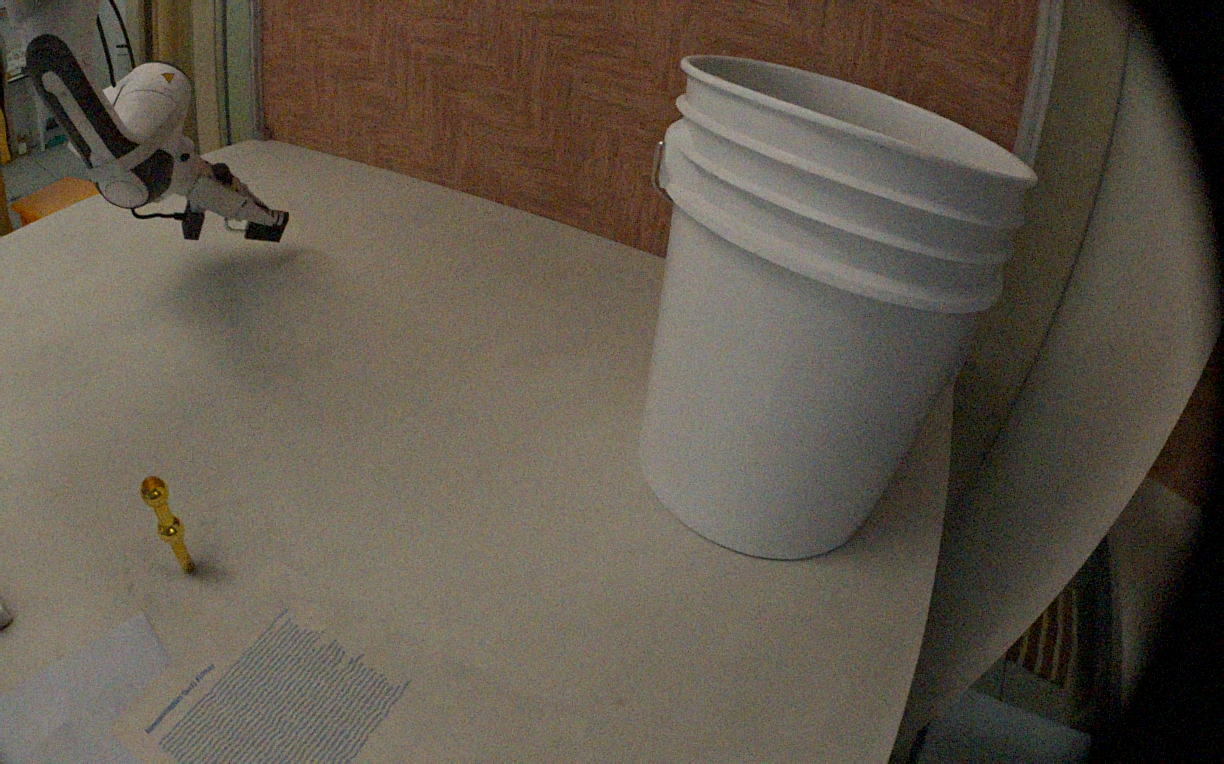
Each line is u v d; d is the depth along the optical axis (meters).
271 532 0.496
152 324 0.741
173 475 0.532
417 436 0.617
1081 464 0.486
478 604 0.462
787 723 0.374
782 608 0.465
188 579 0.439
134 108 0.551
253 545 0.481
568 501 0.561
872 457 0.434
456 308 0.824
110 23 4.548
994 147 0.415
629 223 1.011
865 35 0.666
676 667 0.420
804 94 0.546
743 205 0.386
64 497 0.480
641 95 0.899
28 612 0.366
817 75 0.535
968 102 0.619
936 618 0.780
